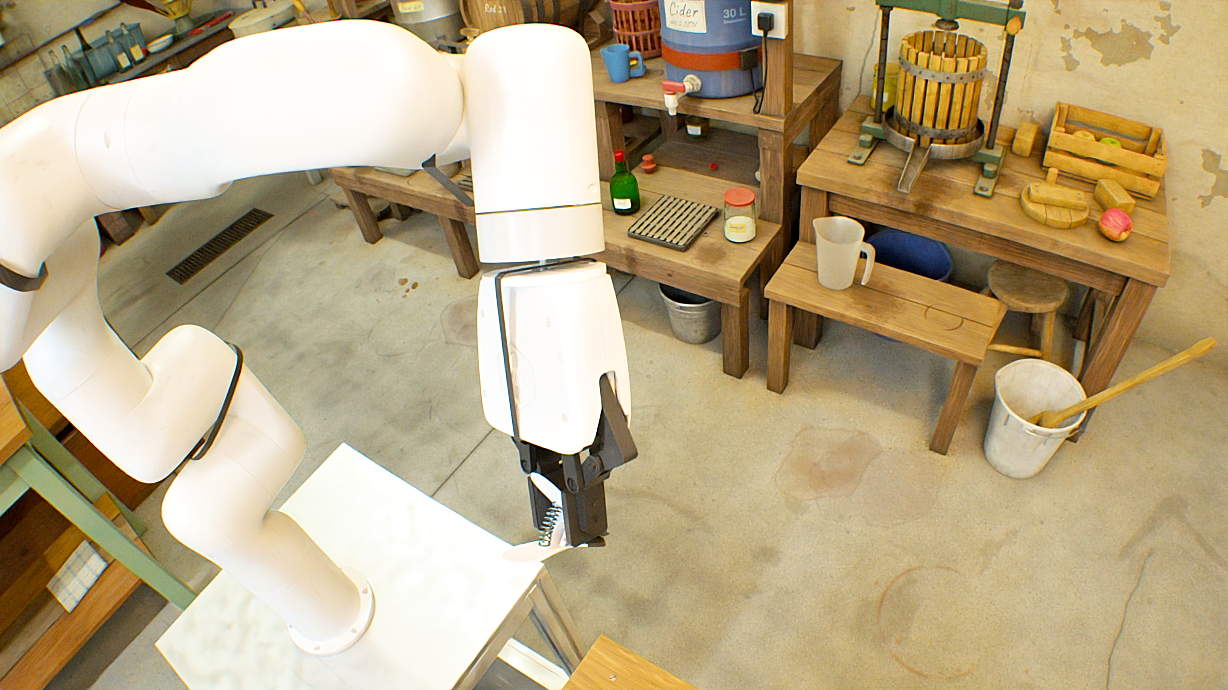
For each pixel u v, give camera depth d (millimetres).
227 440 603
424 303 2445
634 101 1840
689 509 1698
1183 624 1248
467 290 2465
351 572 826
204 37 3210
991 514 1554
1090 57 1467
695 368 2043
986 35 1601
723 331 1886
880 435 1777
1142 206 1383
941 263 1931
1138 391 1737
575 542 418
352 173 2447
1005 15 1255
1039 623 1335
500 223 360
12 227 298
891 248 2030
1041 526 1504
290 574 663
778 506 1669
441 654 745
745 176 2044
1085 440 1655
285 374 2268
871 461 1723
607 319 377
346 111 294
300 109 293
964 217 1437
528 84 339
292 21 2887
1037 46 1536
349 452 989
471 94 353
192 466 582
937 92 1410
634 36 1960
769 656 1397
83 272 436
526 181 351
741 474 1753
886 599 1448
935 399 1836
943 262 1918
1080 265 1361
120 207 374
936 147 1463
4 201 289
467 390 2097
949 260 1876
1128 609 1308
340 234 2904
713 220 1891
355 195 2624
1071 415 1465
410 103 302
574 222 364
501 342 387
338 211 3064
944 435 1649
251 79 289
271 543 632
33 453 1111
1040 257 1413
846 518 1615
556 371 368
